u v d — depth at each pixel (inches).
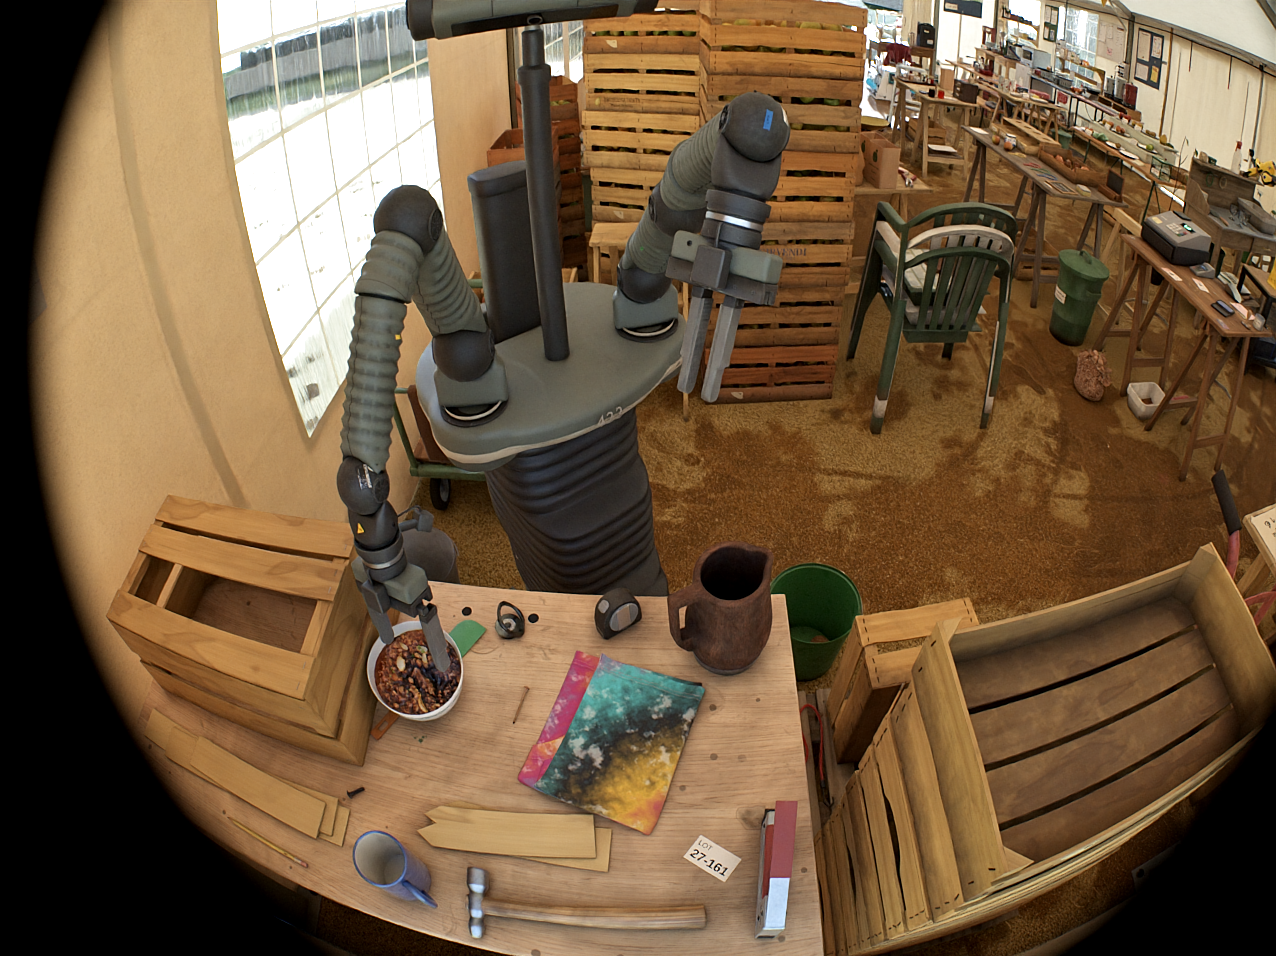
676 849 24.77
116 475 28.78
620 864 23.89
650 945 19.99
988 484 93.99
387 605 27.14
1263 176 107.06
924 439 103.91
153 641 21.47
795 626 74.21
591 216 173.70
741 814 26.50
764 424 107.86
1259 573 44.99
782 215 95.64
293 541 30.21
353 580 30.13
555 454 46.62
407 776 26.44
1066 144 256.91
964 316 98.58
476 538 85.21
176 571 34.88
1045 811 20.86
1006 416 108.40
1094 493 89.86
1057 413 108.53
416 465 82.34
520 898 21.54
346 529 31.62
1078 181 134.50
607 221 124.45
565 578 50.11
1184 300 152.21
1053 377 118.61
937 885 18.18
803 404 112.40
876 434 105.34
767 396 112.29
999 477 95.15
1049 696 22.83
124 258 30.33
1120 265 130.15
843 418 109.04
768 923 18.39
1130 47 267.95
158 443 34.77
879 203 104.54
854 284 133.57
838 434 105.52
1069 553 80.01
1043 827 17.29
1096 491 90.20
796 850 24.52
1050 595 74.18
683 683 33.37
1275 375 116.53
